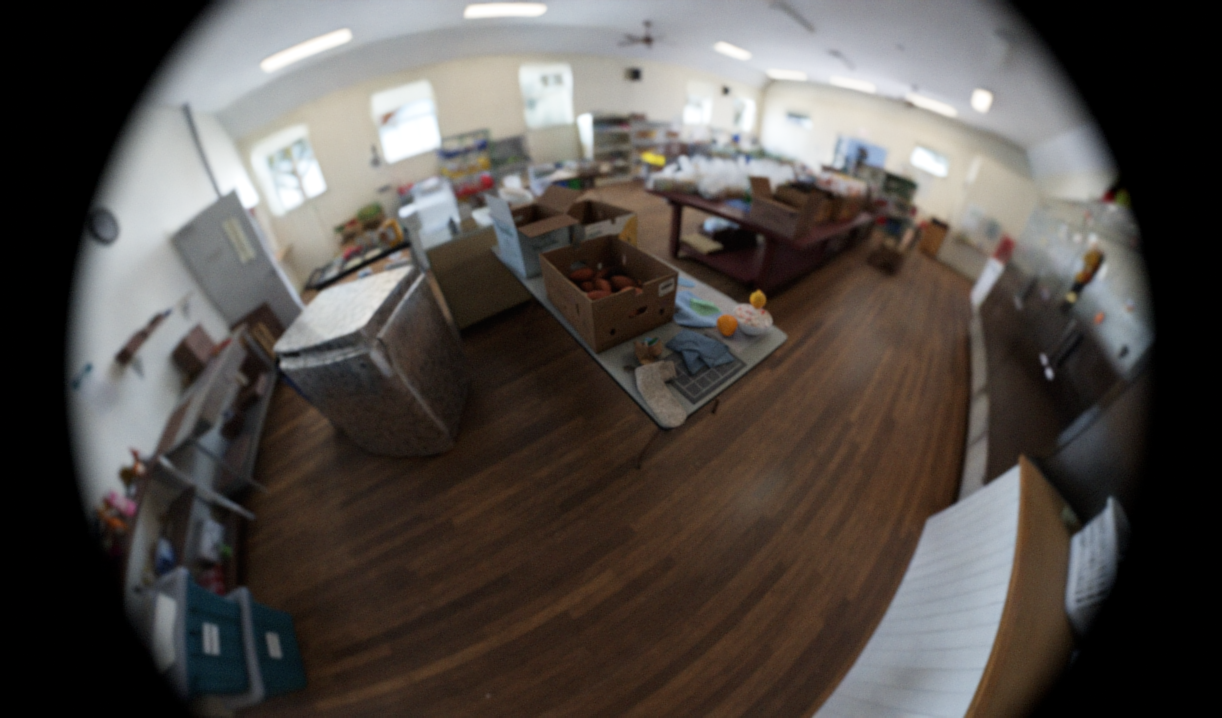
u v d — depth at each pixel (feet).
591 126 17.621
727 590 3.531
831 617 2.917
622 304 3.281
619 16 9.955
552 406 6.080
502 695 2.492
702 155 16.279
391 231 5.259
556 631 3.234
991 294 5.802
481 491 4.781
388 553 3.819
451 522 4.347
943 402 5.407
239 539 3.144
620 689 2.633
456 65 10.574
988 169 7.418
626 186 19.643
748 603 3.346
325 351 3.063
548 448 5.399
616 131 19.220
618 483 4.890
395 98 10.059
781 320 7.910
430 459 5.195
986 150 8.575
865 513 3.977
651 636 3.163
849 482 4.454
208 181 4.000
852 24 5.389
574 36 11.980
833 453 4.926
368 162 11.487
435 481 4.873
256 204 7.952
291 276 11.285
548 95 14.974
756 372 6.534
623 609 3.463
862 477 4.472
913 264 12.163
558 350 7.258
